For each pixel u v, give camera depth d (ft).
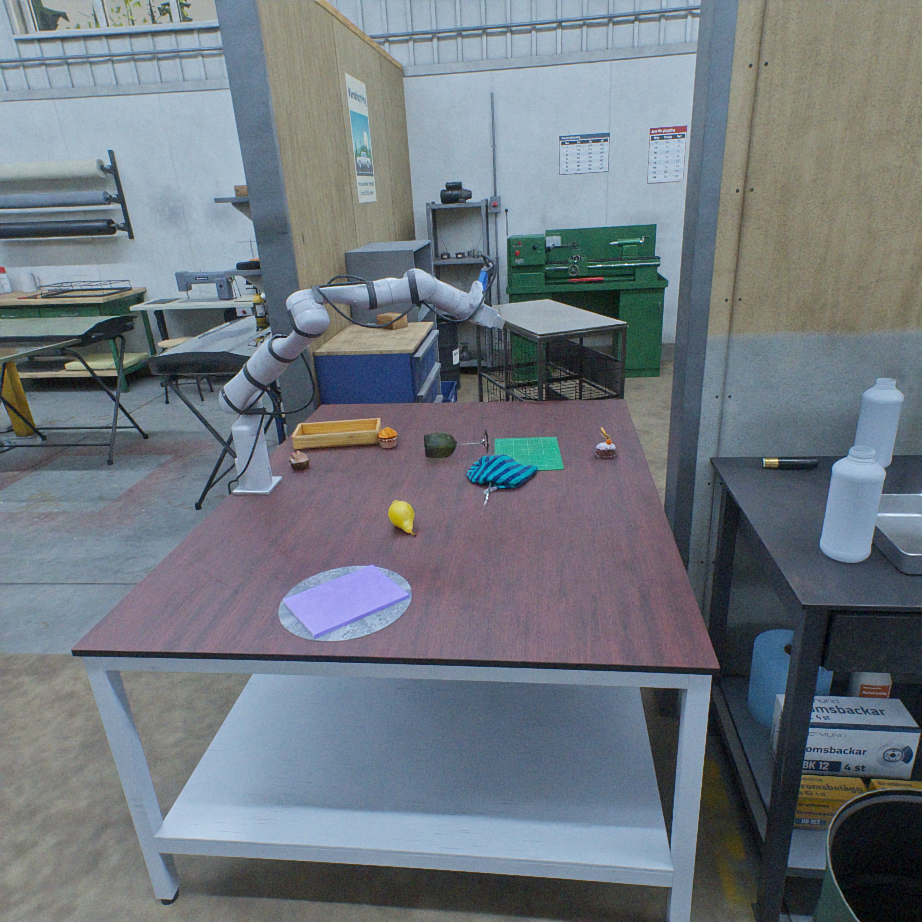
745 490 5.427
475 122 18.988
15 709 7.924
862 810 3.951
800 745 4.575
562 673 4.319
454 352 18.722
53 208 21.096
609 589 4.968
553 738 6.019
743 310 5.594
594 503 6.294
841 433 5.903
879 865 4.169
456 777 5.683
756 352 5.712
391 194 17.094
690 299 5.593
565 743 5.960
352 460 7.631
